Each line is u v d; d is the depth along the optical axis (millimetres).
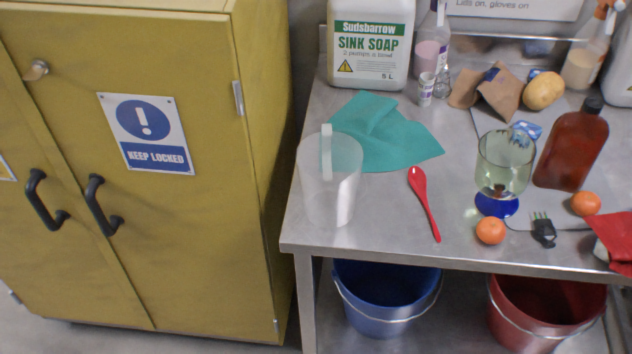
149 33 835
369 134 1173
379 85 1258
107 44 861
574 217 1015
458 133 1177
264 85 1091
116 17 821
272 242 1339
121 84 922
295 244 991
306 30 1355
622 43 1164
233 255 1289
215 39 829
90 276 1457
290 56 1375
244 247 1257
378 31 1150
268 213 1252
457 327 1583
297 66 1442
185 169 1067
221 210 1159
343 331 1579
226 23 805
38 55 896
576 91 1266
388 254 977
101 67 899
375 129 1173
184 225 1219
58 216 1228
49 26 849
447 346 1545
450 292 1660
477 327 1582
